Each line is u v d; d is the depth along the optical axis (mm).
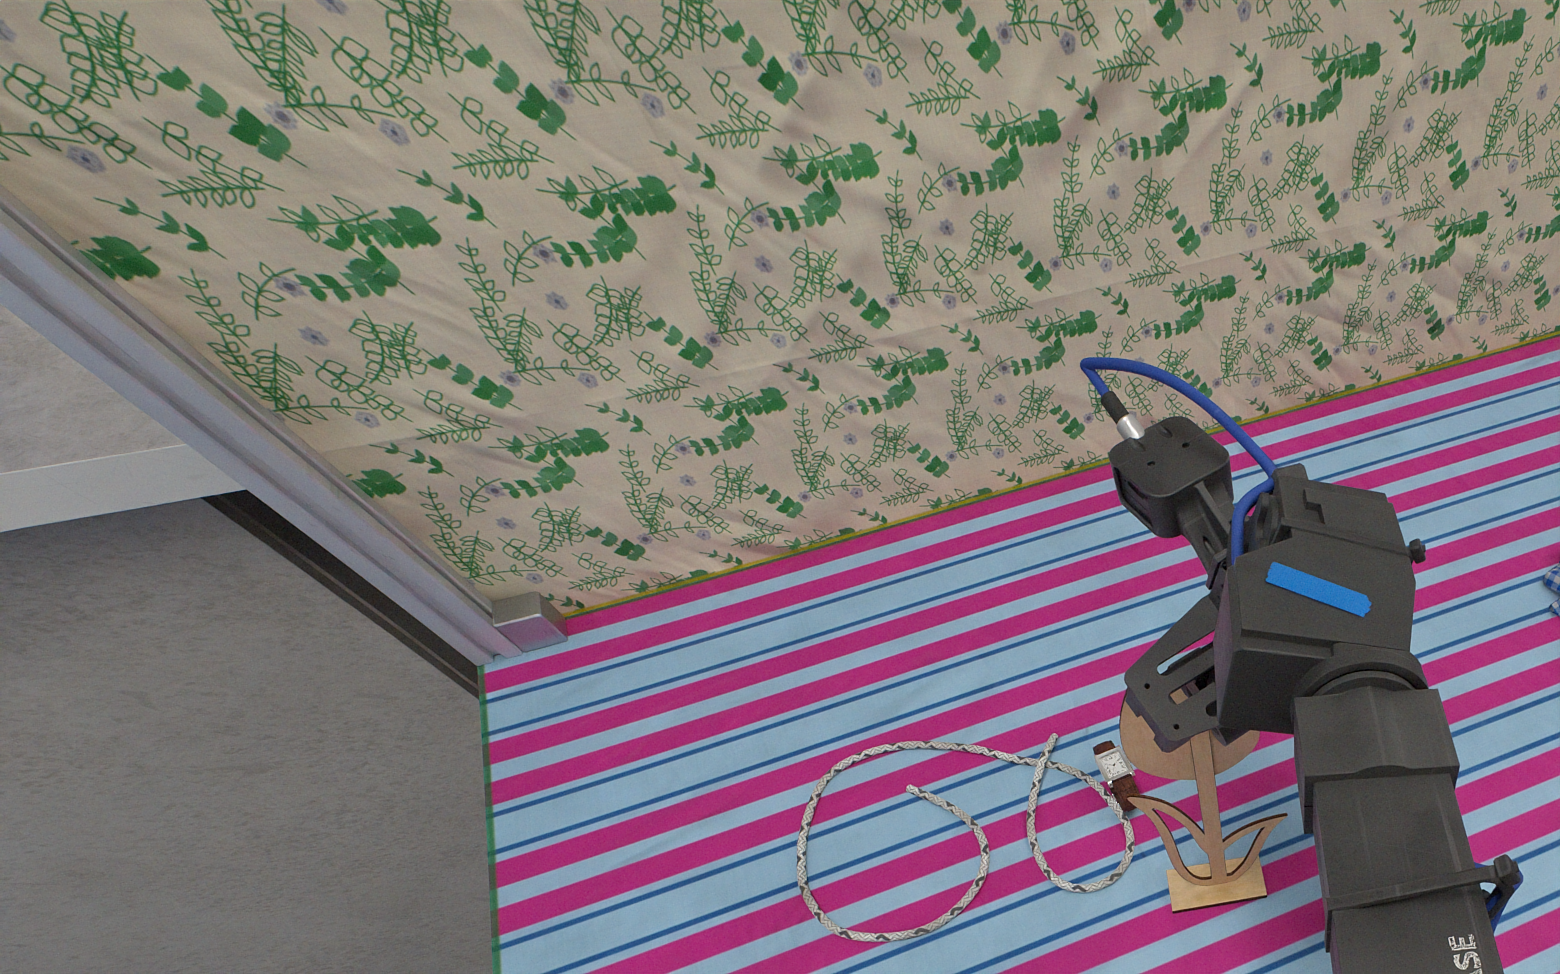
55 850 956
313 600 861
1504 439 1017
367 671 929
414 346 678
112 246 594
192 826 988
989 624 874
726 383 772
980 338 829
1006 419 903
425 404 706
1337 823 241
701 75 625
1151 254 834
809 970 696
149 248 600
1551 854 749
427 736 1009
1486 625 875
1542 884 735
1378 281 955
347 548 730
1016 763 793
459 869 1170
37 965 1048
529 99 605
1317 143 818
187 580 815
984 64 678
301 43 559
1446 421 1032
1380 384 1066
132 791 937
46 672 832
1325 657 267
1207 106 758
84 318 587
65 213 578
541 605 839
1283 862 745
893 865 742
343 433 703
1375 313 985
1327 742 255
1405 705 264
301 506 700
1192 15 707
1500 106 864
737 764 792
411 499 752
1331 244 900
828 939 709
